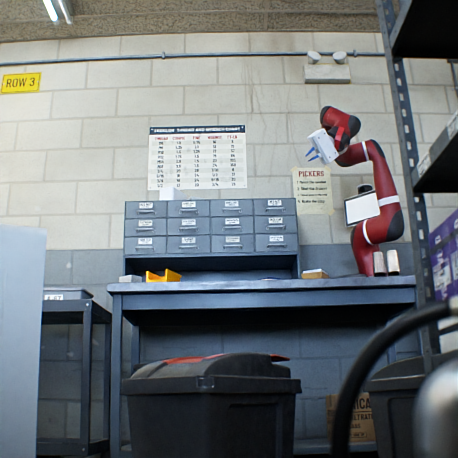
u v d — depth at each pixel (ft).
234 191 10.352
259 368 4.423
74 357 9.433
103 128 10.754
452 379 1.258
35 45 11.374
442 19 3.587
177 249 8.969
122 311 7.898
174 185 10.371
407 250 10.010
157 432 3.989
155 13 10.768
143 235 9.040
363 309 9.506
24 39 11.334
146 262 9.231
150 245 8.989
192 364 4.163
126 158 10.558
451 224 2.944
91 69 11.170
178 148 10.599
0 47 11.376
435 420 1.249
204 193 10.343
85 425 7.647
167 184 10.377
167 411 3.963
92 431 9.061
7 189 10.379
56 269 9.906
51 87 11.047
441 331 3.090
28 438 4.506
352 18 11.017
